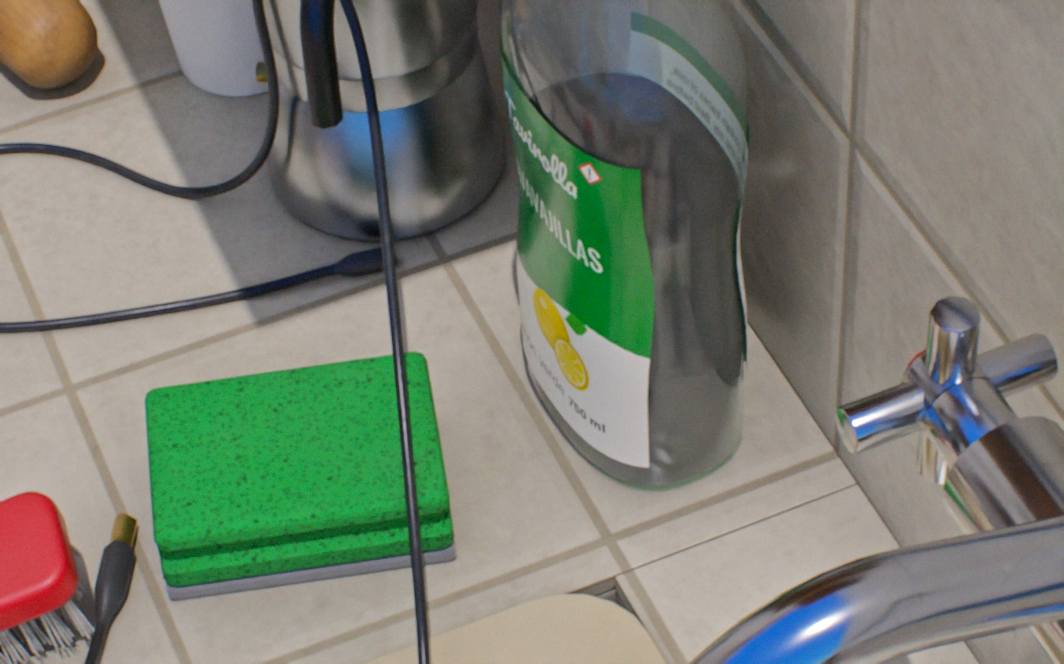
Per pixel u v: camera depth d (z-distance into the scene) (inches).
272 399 35.90
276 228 40.15
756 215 36.40
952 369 26.11
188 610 35.23
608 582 35.34
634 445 35.38
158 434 35.57
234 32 41.08
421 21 37.10
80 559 35.92
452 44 37.92
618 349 34.20
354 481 34.83
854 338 34.39
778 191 35.26
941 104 29.36
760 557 35.36
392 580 35.41
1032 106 27.21
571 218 33.11
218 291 39.29
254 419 35.66
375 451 35.17
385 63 37.42
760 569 35.22
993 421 25.86
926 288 31.54
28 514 34.14
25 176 41.25
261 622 35.04
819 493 36.06
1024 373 26.68
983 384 26.26
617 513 36.01
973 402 26.06
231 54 41.47
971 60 28.24
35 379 38.26
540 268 34.93
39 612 33.60
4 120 42.20
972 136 28.87
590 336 34.40
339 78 37.68
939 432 26.19
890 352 33.34
